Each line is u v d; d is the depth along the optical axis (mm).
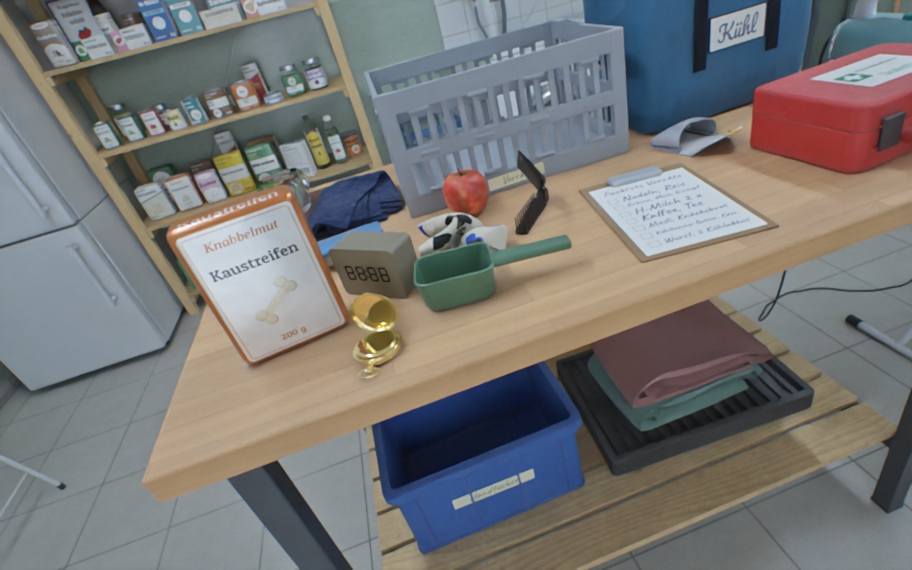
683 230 613
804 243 554
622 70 796
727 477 1017
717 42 846
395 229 814
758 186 672
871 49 763
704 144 823
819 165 675
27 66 1931
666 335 1139
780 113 701
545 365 1085
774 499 1175
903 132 627
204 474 478
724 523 1155
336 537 1343
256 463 489
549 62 762
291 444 490
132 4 2222
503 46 1009
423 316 589
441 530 995
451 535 1013
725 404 1128
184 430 511
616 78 800
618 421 1153
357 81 2624
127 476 1712
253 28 2387
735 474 1018
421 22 2574
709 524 1160
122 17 2124
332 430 496
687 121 830
